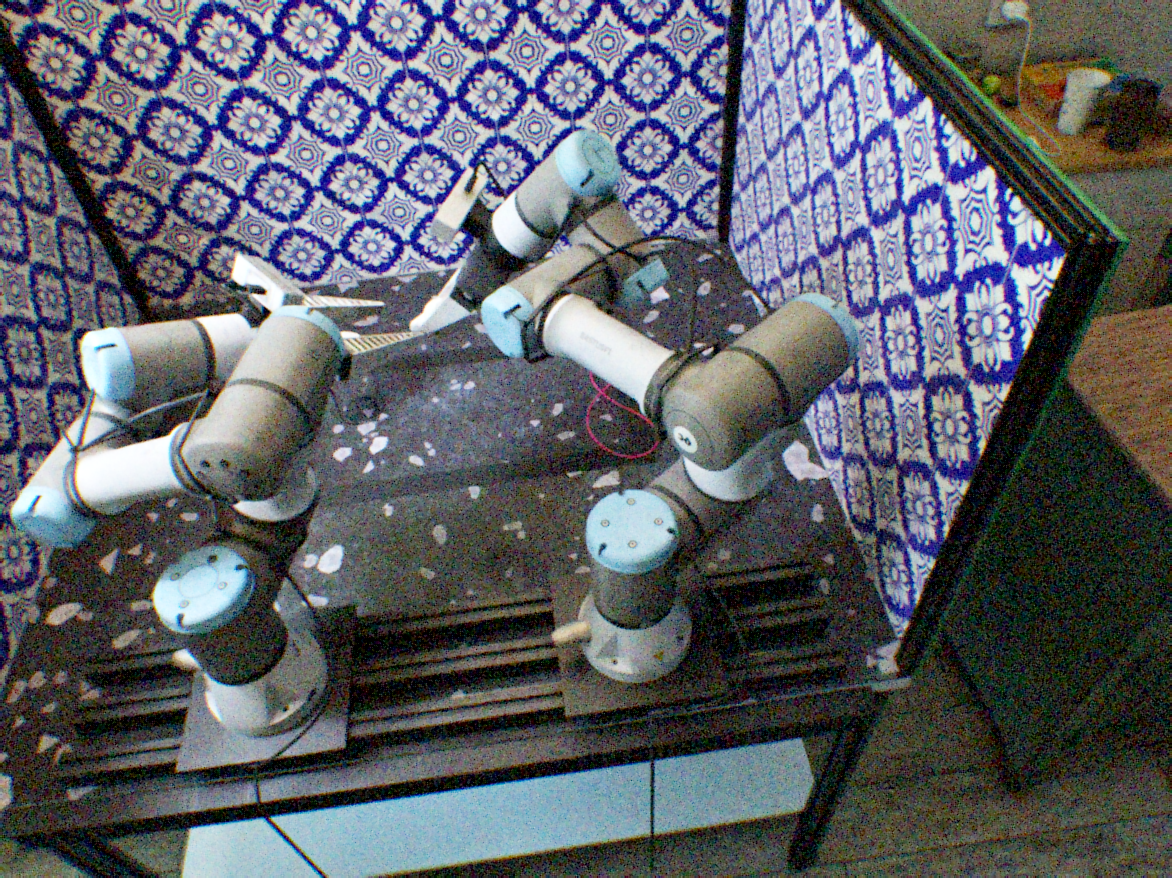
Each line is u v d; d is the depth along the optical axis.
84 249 1.320
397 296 1.480
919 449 0.858
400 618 1.002
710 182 1.468
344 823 1.388
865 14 0.811
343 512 1.154
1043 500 1.318
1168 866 1.480
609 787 1.407
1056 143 1.679
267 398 0.667
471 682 0.973
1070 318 0.574
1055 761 1.513
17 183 1.159
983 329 0.704
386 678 0.948
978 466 0.704
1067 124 1.695
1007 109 1.790
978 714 1.692
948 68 0.698
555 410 1.267
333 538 1.125
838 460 1.107
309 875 1.335
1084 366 1.188
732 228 1.503
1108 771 1.600
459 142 1.355
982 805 1.571
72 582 1.097
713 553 1.078
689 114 1.371
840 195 0.978
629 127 1.374
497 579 1.068
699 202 1.494
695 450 0.641
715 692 0.911
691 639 0.956
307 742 0.895
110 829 0.899
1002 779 1.593
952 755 1.639
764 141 1.243
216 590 0.786
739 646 0.987
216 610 0.773
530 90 1.308
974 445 0.745
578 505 1.142
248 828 1.389
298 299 0.802
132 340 0.737
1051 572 1.329
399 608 1.046
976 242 0.696
